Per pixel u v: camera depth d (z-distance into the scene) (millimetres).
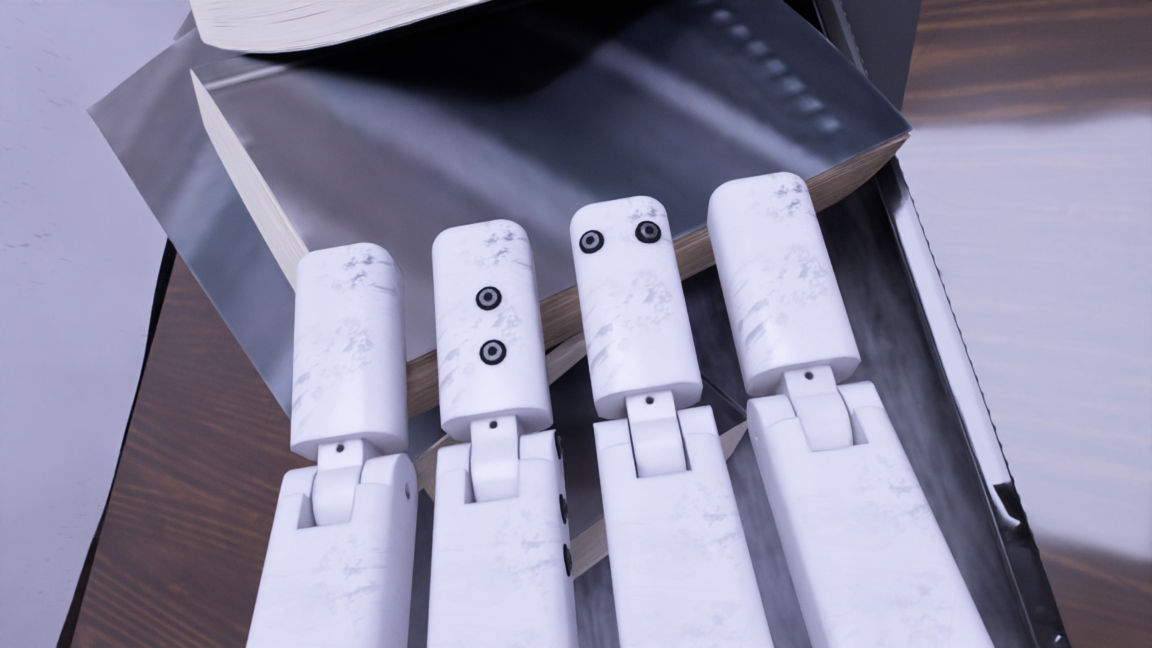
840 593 71
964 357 217
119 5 509
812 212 98
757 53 221
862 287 295
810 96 216
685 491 80
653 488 81
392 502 87
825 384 89
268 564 82
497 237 100
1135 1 274
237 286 235
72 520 520
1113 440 252
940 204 294
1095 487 252
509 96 193
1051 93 282
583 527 244
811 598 74
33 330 486
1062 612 249
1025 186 281
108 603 511
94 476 527
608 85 202
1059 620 200
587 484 255
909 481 78
